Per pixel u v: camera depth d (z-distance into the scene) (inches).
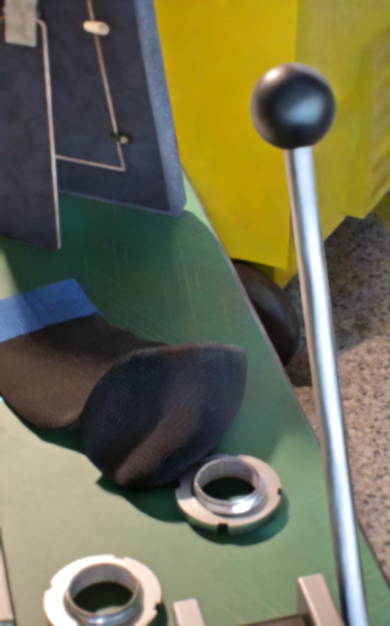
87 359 31.99
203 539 27.32
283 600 25.88
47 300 34.14
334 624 21.71
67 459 29.51
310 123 20.88
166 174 36.93
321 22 74.98
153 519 27.85
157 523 27.75
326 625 21.70
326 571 26.48
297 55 71.03
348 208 84.63
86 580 26.17
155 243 36.99
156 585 25.89
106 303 34.59
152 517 27.90
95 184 38.45
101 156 37.47
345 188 83.92
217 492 28.49
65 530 27.65
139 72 34.53
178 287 35.12
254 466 28.70
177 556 26.94
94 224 37.94
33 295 34.36
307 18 70.88
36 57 34.78
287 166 21.50
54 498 28.47
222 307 34.29
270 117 20.92
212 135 76.24
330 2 75.38
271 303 78.89
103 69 35.06
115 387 28.92
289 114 20.78
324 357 21.77
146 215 38.28
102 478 28.96
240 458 28.93
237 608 25.74
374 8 82.13
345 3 77.51
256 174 76.14
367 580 26.25
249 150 75.51
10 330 33.06
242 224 78.54
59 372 31.60
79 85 35.79
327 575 26.39
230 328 33.50
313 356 21.84
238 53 72.50
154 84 34.68
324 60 76.97
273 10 70.05
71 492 28.62
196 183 78.65
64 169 38.54
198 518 27.41
